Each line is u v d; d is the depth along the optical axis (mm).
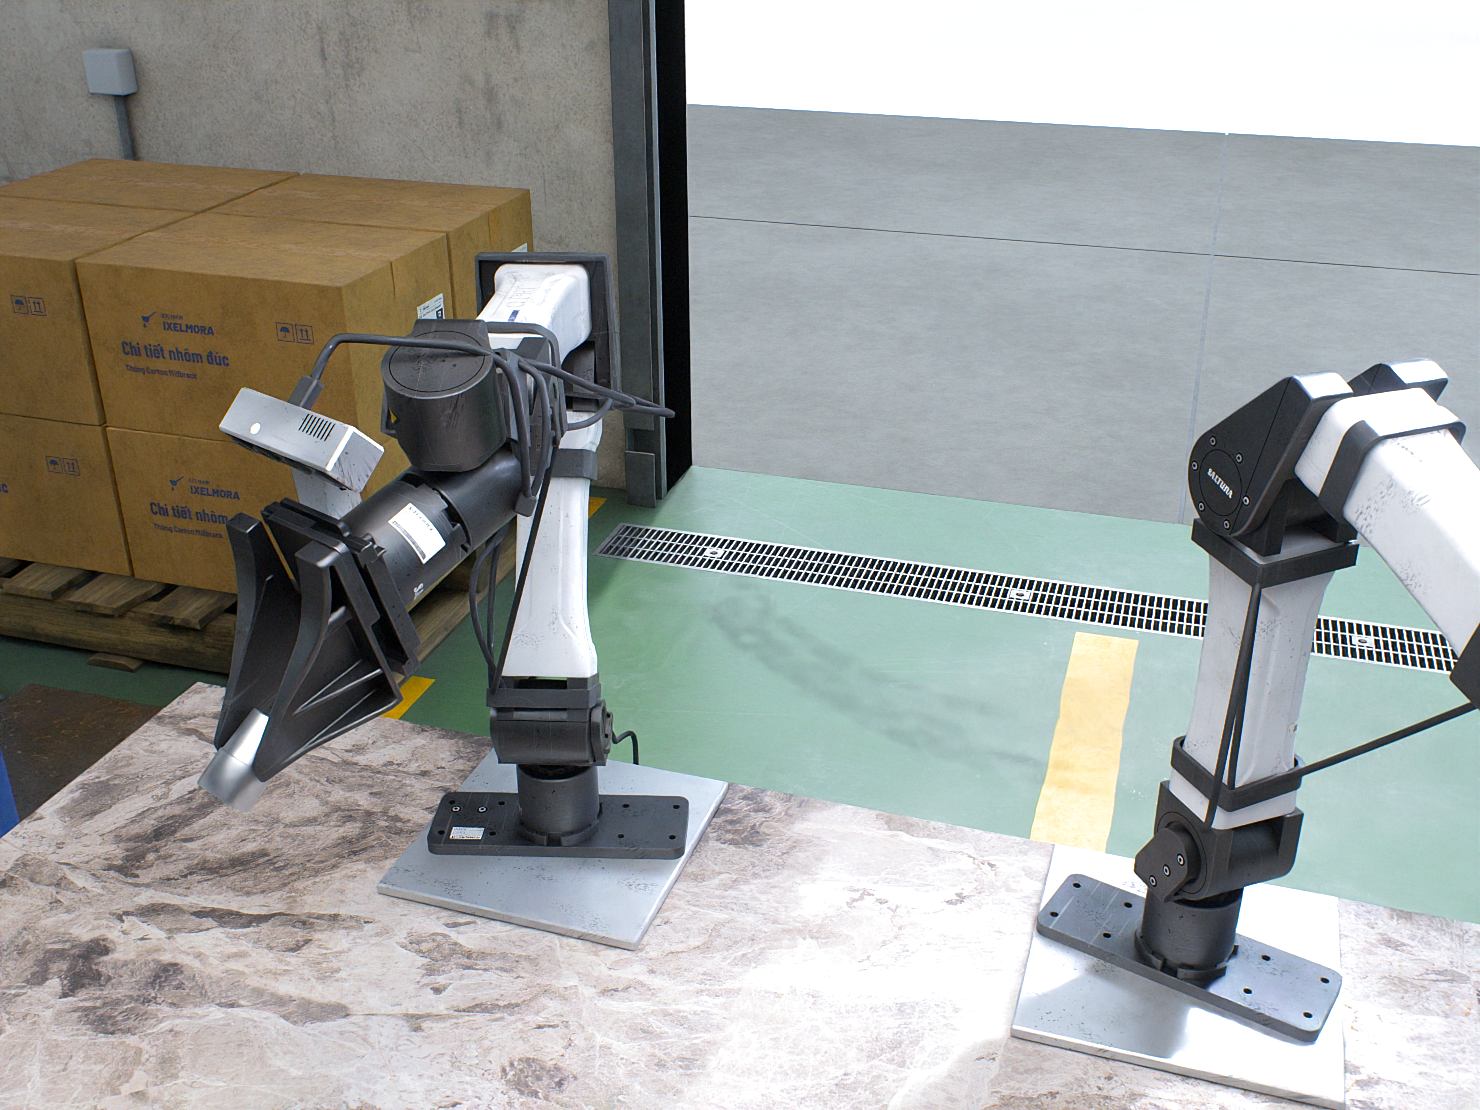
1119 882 1146
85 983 1063
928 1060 997
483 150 3507
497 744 1112
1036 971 1059
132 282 2727
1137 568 3389
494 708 1125
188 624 2875
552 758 1120
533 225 3549
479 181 3543
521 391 833
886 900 1143
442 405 759
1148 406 4310
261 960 1084
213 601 2931
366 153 3600
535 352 884
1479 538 741
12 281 2803
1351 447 786
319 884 1160
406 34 3444
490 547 1091
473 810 1212
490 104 3455
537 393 870
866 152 7479
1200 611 3238
